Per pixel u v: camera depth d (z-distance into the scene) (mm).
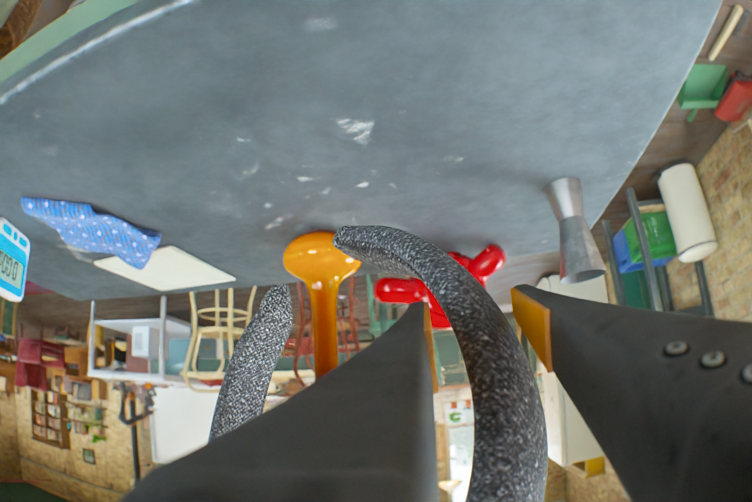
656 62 225
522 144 329
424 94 269
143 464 6058
